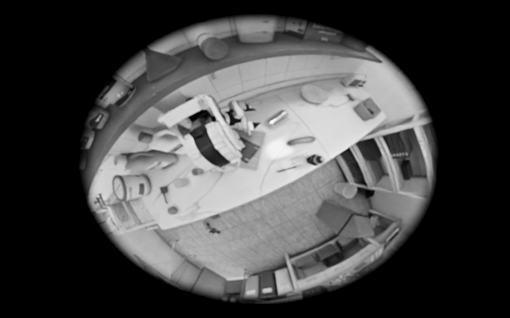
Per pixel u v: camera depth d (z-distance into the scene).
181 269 0.881
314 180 1.410
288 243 1.309
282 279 0.778
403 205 0.621
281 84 0.531
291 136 0.541
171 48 0.106
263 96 0.564
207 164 0.137
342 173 1.417
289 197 1.390
